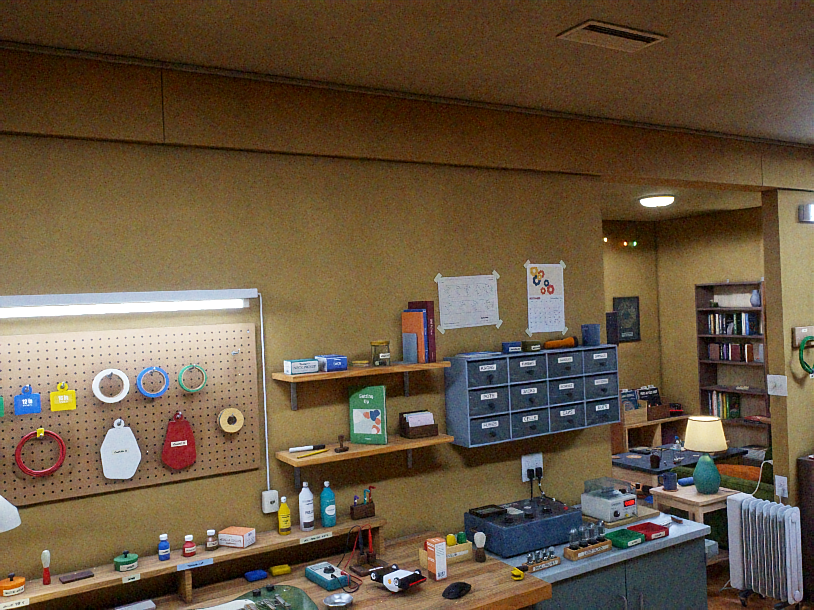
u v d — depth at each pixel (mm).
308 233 2685
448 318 2992
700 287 7871
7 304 2049
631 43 2367
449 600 2235
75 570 2259
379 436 2654
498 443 3112
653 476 5580
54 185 2254
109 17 2008
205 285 2486
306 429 2663
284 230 2637
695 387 8244
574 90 2925
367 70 2562
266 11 2012
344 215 2762
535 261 3241
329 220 2730
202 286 2481
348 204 2772
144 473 2349
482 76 2688
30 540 2197
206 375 2414
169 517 2407
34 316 2217
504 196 3160
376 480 2806
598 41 2335
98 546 2294
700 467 4503
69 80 2246
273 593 2213
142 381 2352
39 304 2091
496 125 3096
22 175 2209
